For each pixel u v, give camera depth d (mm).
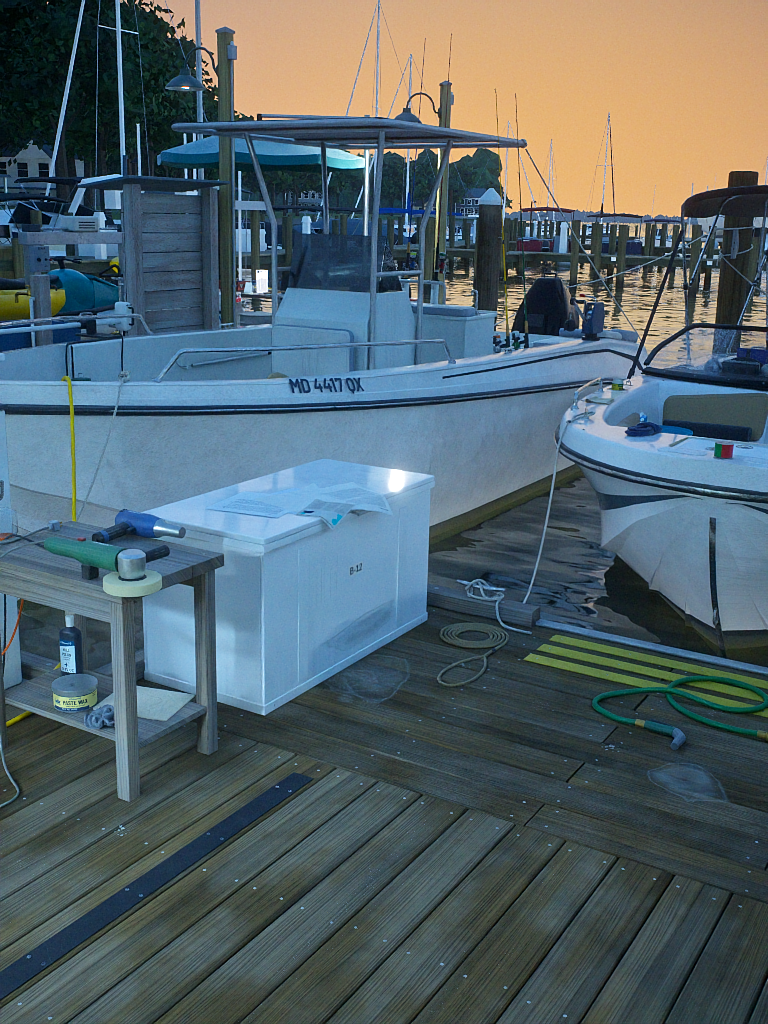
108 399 4921
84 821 2983
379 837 2940
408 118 11401
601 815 3076
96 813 3024
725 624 4833
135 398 4980
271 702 3656
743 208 7759
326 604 3861
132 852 2844
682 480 4488
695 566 4681
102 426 4949
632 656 4197
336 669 3977
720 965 2464
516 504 7571
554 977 2413
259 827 2975
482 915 2621
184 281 8569
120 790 3092
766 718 3704
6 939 2494
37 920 2563
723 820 3064
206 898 2662
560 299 10101
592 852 2894
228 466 5374
